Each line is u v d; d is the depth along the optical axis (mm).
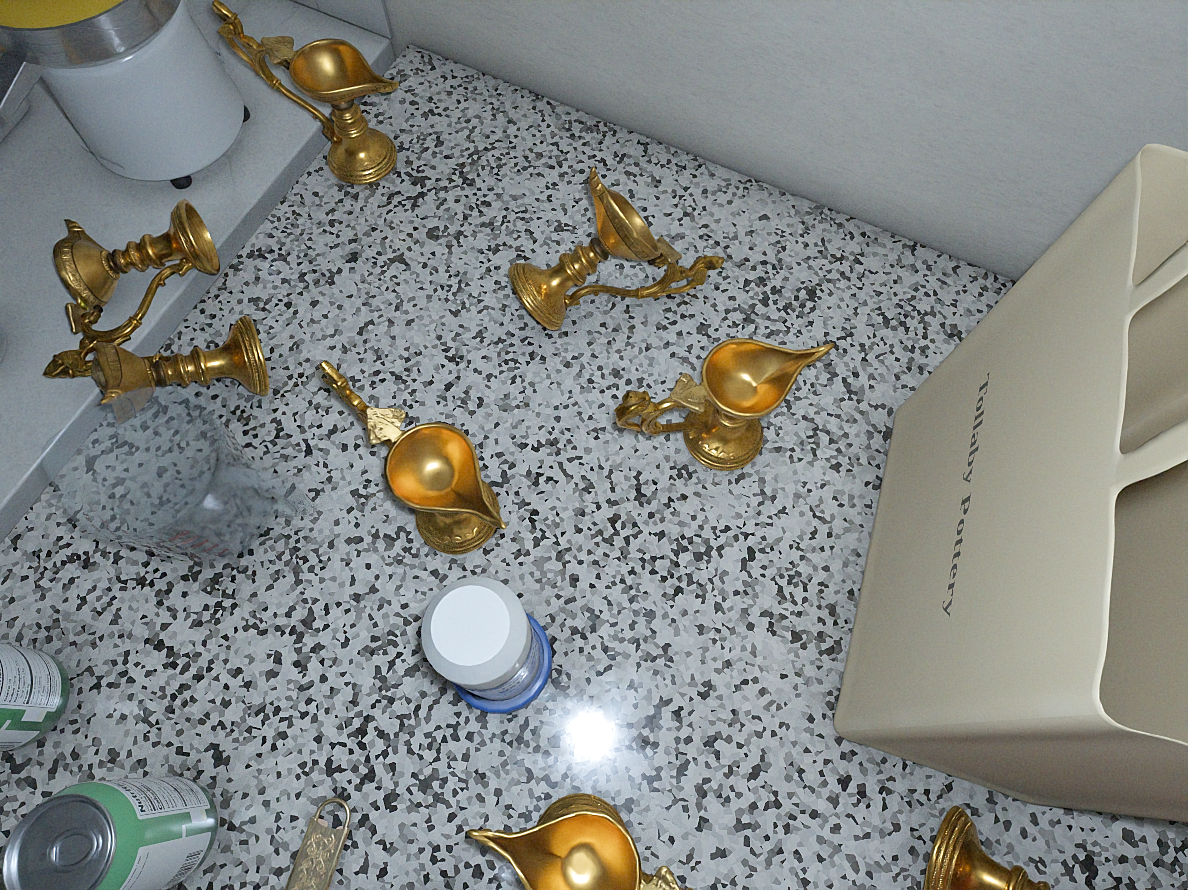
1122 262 336
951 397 502
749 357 537
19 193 702
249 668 541
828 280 671
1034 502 347
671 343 645
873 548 565
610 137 730
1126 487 528
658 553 576
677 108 689
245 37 625
